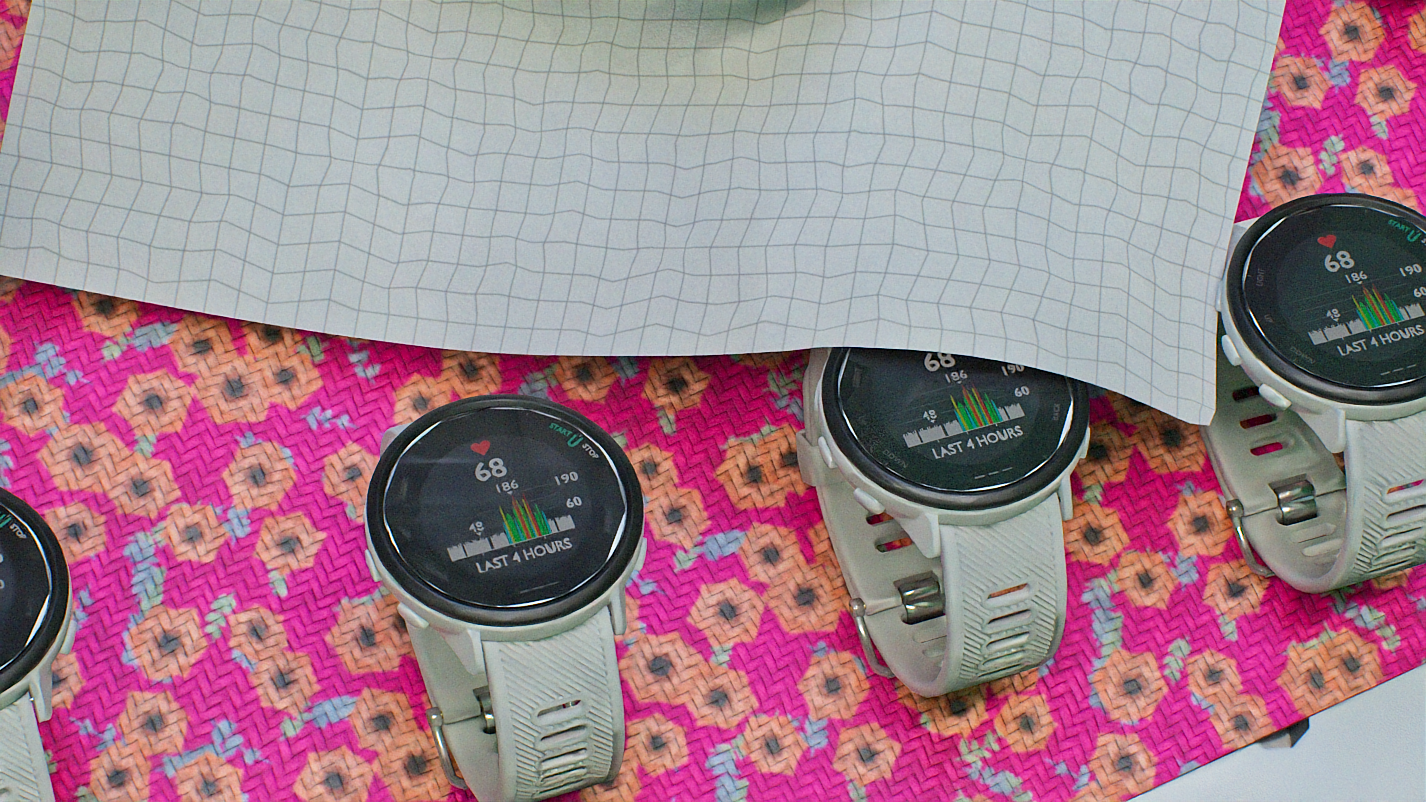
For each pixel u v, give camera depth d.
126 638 0.664
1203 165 0.662
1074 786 0.680
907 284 0.641
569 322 0.663
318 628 0.670
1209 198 0.662
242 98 0.675
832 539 0.686
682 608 0.681
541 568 0.610
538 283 0.668
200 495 0.675
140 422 0.678
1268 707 0.690
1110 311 0.647
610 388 0.693
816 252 0.648
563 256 0.668
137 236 0.672
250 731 0.662
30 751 0.598
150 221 0.672
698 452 0.691
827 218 0.650
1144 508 0.700
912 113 0.654
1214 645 0.693
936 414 0.632
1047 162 0.654
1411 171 0.731
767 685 0.678
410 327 0.671
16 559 0.602
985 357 0.633
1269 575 0.691
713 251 0.657
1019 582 0.634
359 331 0.672
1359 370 0.642
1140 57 0.660
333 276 0.675
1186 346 0.652
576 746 0.623
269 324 0.687
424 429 0.623
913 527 0.628
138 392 0.680
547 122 0.675
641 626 0.678
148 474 0.675
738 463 0.691
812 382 0.673
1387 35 0.740
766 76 0.663
